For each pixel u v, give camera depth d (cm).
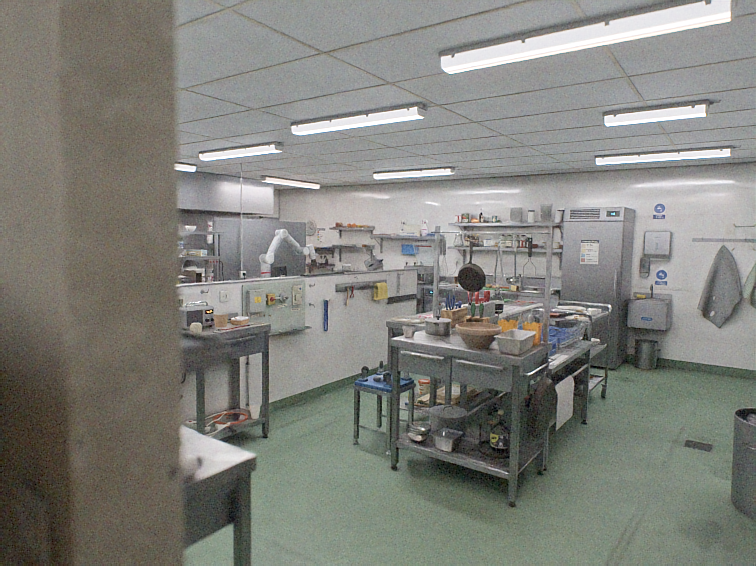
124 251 67.3
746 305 608.5
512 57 247.3
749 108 365.5
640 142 495.0
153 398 72.0
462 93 340.7
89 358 64.5
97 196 64.1
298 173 779.8
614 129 440.5
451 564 249.7
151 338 71.2
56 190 62.2
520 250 731.0
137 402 70.1
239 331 372.3
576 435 419.5
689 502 313.7
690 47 254.3
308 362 495.3
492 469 310.2
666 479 343.9
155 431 72.6
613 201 685.0
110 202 65.4
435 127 443.0
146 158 69.0
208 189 788.9
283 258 754.5
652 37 242.8
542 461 344.8
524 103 362.6
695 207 632.1
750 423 295.2
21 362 71.2
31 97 64.6
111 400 67.1
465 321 363.4
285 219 1036.7
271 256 661.0
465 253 812.4
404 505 304.3
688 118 397.5
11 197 69.9
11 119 68.4
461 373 318.1
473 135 475.9
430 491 321.8
